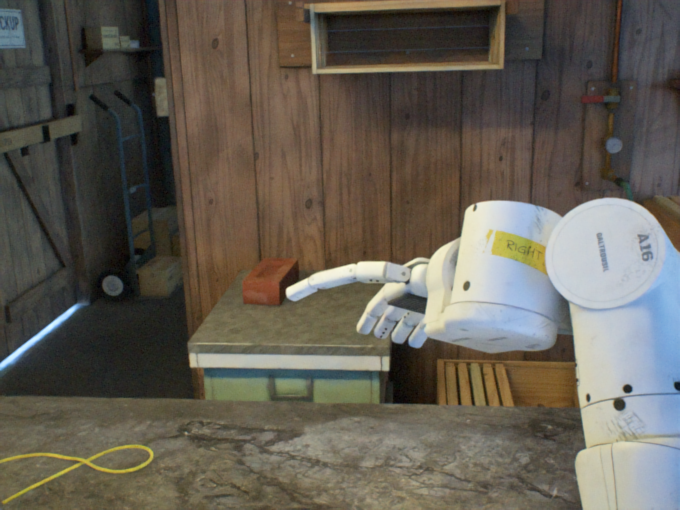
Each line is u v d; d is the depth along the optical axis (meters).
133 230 4.718
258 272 1.955
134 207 4.893
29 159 3.718
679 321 0.465
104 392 3.163
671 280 0.477
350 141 2.115
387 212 2.159
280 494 1.224
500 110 2.044
